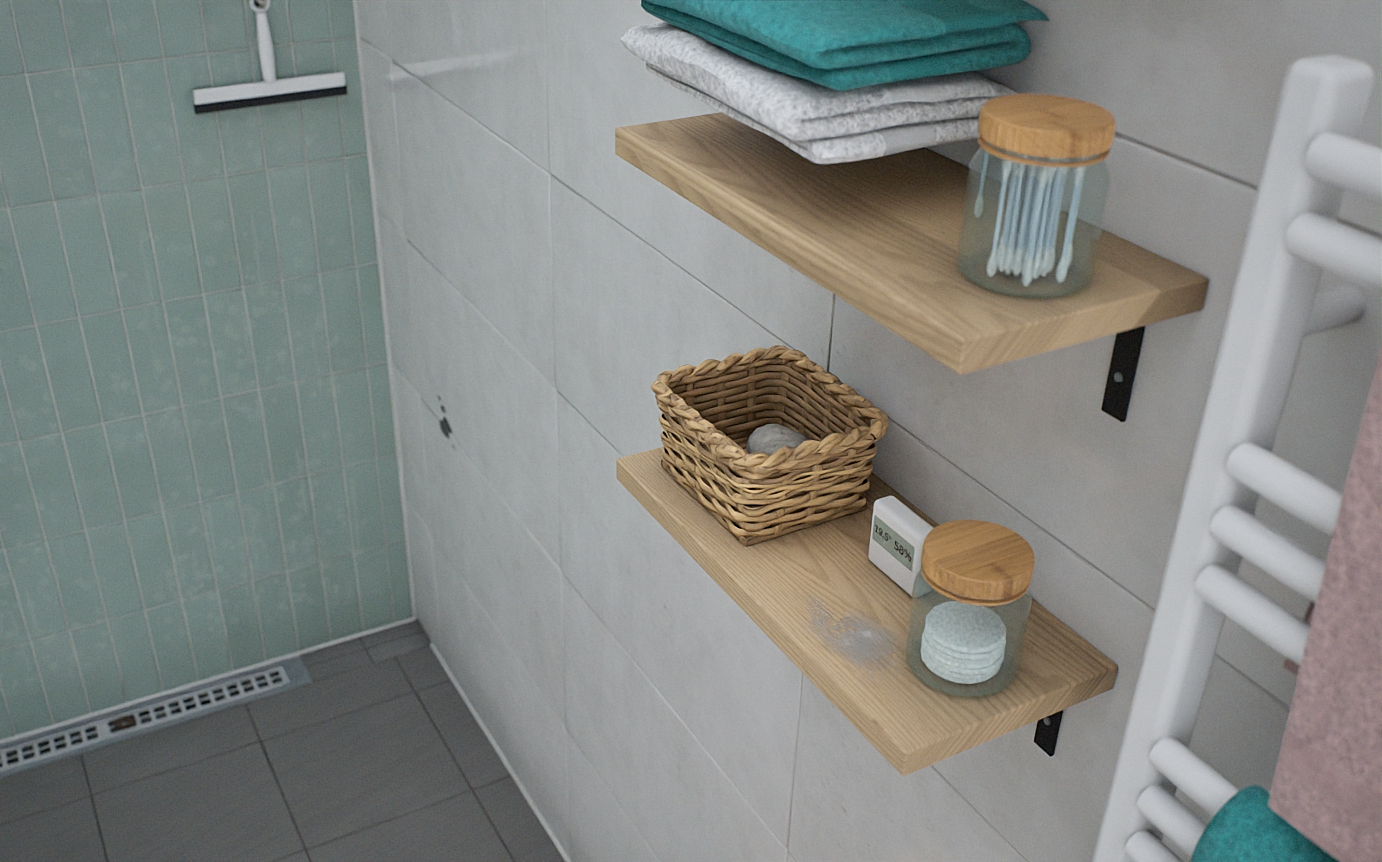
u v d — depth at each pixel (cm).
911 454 112.9
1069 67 87.2
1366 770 66.5
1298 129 64.0
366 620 279.8
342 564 270.7
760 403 121.3
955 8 86.0
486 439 214.1
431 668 271.7
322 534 265.2
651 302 149.9
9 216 210.8
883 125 85.3
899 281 79.8
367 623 280.3
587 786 209.9
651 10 96.9
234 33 214.6
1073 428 94.9
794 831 149.1
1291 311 68.4
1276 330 68.6
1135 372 88.2
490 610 234.5
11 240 212.4
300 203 232.6
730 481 106.0
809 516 110.1
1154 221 84.0
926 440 110.6
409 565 278.3
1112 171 86.1
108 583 247.6
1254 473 70.6
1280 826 74.9
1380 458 62.2
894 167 97.6
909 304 77.0
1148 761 83.6
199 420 241.8
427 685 267.2
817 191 92.9
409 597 282.5
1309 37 71.5
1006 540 92.1
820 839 144.0
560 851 229.9
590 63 149.4
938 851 123.7
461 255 203.9
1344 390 74.8
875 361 114.4
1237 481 73.2
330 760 248.6
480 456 218.9
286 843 231.0
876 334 113.3
